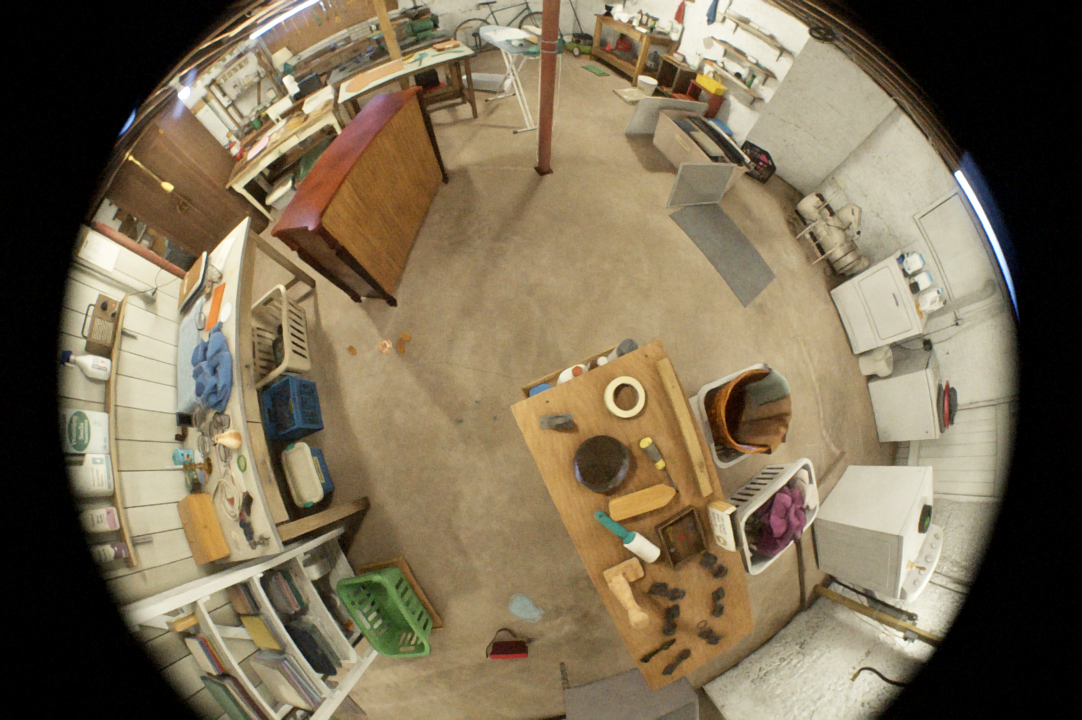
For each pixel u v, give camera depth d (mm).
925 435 962
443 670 1295
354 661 854
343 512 1239
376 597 1306
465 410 1642
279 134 1221
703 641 658
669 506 760
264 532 682
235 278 870
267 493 773
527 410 804
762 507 1237
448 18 1925
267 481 800
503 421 1636
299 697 397
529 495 1566
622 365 831
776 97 1256
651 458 764
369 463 1570
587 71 2411
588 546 739
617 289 1790
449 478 1572
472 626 1393
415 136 1287
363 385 1653
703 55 1528
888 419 1458
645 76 2109
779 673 875
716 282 1827
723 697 984
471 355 1698
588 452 775
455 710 1194
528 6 1891
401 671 1265
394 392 1651
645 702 778
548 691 1277
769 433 1239
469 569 1474
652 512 757
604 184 1957
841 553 1076
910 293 928
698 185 1885
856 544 938
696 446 774
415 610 1319
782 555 1467
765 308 1809
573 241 1847
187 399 711
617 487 770
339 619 1240
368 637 1025
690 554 725
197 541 501
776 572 1441
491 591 1450
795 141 1580
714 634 655
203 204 1072
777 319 1798
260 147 1208
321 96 1207
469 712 1196
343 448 1579
